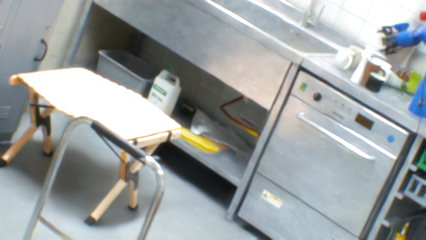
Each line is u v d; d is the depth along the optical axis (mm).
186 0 5415
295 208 5126
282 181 5145
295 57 5088
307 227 5095
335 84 4981
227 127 6000
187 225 5094
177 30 5450
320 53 5279
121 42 6279
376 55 5524
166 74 5649
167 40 5485
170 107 5660
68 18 5802
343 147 4967
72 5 5775
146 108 4980
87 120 3288
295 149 5102
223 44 5307
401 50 5480
